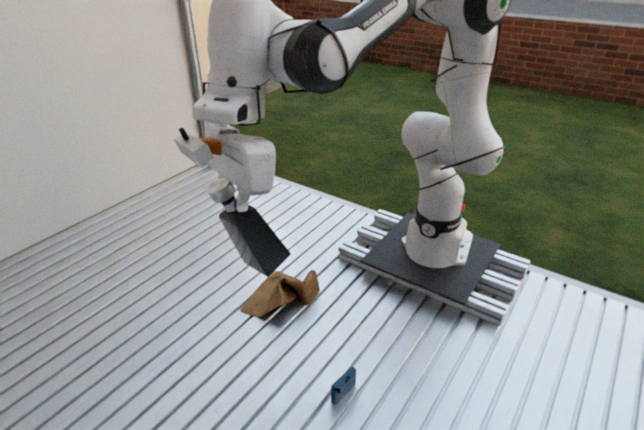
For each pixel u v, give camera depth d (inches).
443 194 43.12
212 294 47.27
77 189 56.93
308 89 24.98
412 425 34.33
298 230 56.40
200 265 50.82
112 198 61.47
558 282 47.71
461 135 38.93
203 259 51.72
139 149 62.60
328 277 48.83
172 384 37.70
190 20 61.61
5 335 42.41
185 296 46.69
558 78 206.14
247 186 25.28
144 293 47.04
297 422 34.65
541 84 211.45
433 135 41.16
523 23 204.57
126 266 50.90
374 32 25.87
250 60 24.94
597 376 37.82
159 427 34.44
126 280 49.15
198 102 24.52
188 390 37.15
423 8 34.80
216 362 39.50
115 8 53.87
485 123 38.86
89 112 55.16
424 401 36.04
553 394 36.96
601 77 196.14
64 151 54.10
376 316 43.90
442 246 46.18
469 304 43.51
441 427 34.16
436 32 229.47
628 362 38.98
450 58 37.46
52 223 55.61
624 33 184.62
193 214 59.82
